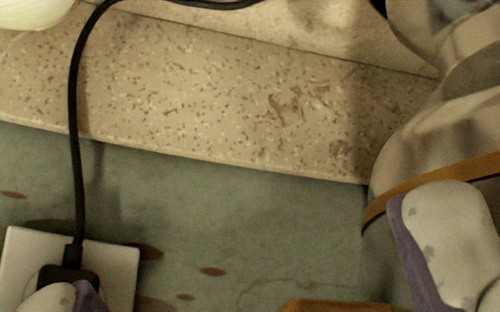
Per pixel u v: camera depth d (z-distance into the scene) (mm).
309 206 414
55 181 369
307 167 414
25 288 318
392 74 481
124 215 371
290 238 397
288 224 402
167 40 434
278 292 374
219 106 419
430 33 300
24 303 84
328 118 441
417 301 73
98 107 390
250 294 368
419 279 66
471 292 60
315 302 188
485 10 265
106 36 420
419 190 78
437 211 73
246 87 433
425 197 76
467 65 253
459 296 60
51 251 335
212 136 405
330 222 412
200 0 413
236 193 403
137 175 388
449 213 72
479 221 70
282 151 415
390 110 462
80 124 380
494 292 58
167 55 427
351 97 457
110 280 337
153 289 351
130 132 388
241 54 447
